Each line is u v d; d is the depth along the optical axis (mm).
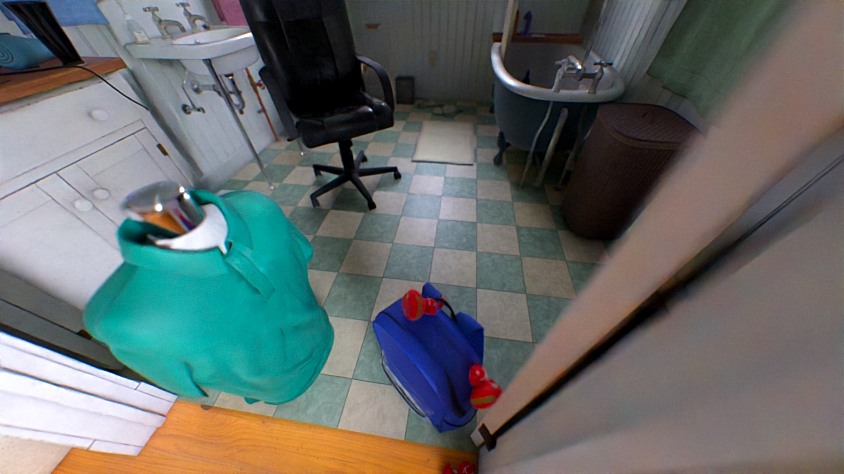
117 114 915
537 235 1482
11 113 700
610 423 220
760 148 117
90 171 868
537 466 334
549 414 338
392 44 2660
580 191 1374
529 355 1029
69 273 847
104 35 1190
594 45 2090
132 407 790
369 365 1009
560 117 1477
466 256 1380
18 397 579
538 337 1079
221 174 1836
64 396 643
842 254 99
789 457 100
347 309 1174
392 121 1449
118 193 951
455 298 1208
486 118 2608
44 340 803
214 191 1795
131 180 985
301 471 795
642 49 1507
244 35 1388
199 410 907
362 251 1411
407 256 1384
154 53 1242
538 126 1580
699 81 1026
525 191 1769
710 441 129
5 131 694
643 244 175
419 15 2467
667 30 1329
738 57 865
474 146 2210
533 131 1616
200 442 846
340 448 832
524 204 1674
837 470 89
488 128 2449
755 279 130
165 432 865
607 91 1374
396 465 803
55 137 780
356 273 1311
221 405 921
